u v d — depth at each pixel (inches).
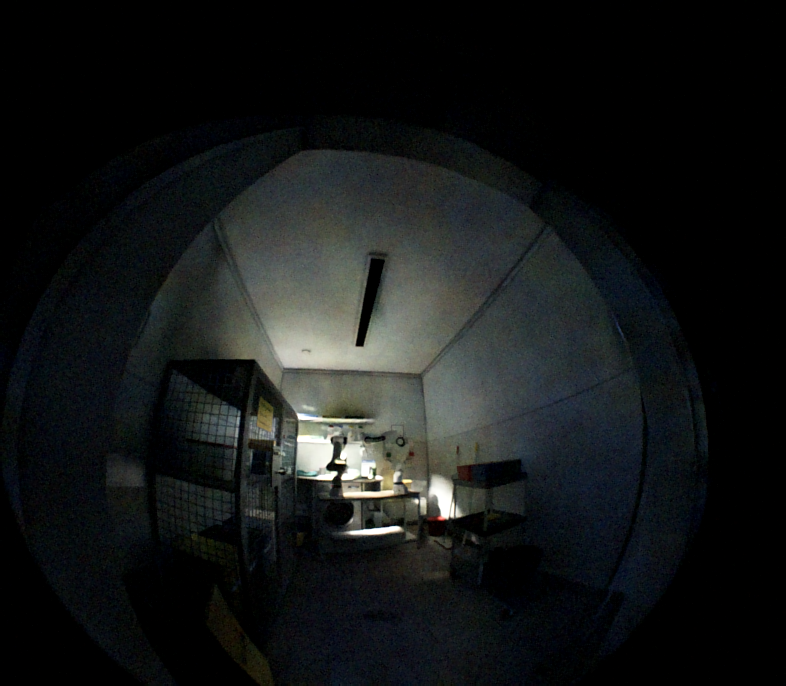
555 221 15.09
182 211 4.57
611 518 16.69
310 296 77.19
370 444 105.30
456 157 14.86
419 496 87.09
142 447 25.58
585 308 30.35
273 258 57.77
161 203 3.26
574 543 24.33
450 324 92.99
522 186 15.55
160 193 2.92
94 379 2.67
